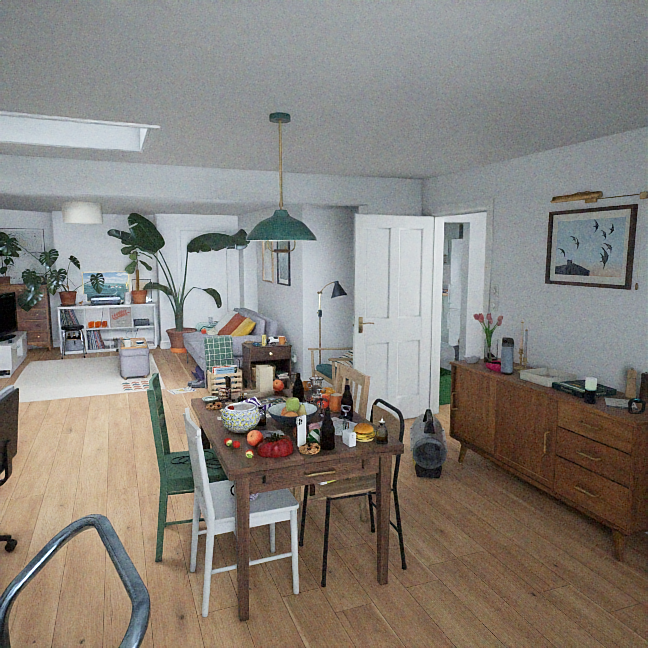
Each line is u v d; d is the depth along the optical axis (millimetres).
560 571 2848
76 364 7894
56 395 6232
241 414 2689
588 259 3521
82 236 8937
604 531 3253
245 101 2542
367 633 2384
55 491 3783
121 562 1019
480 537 3168
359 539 3139
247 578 2439
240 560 2415
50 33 1777
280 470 2377
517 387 3561
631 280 3244
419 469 3973
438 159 4159
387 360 5168
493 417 3838
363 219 4861
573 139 3452
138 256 9288
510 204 4180
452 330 9186
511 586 2718
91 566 2893
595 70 2138
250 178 4706
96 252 9042
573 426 3136
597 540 3152
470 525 3303
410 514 3434
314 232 6297
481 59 1996
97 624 2454
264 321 6780
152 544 3096
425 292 5251
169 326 9177
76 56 1980
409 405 5330
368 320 5011
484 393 3918
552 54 1956
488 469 4138
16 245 8480
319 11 1594
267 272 7720
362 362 5037
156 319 9524
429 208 5202
